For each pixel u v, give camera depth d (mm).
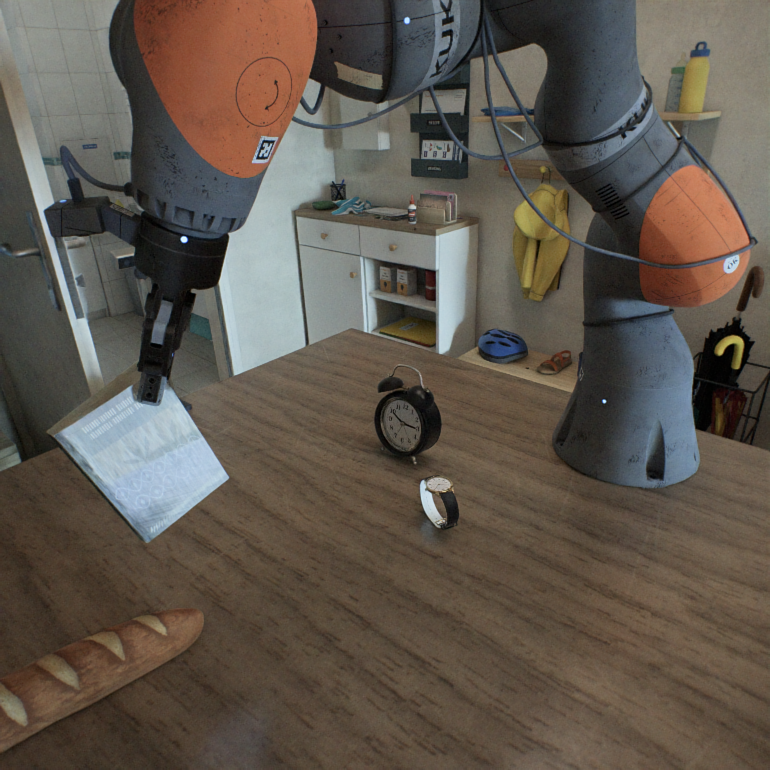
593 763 551
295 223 2988
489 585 755
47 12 3694
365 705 612
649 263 780
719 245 751
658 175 729
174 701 625
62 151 473
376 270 2813
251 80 416
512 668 645
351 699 619
